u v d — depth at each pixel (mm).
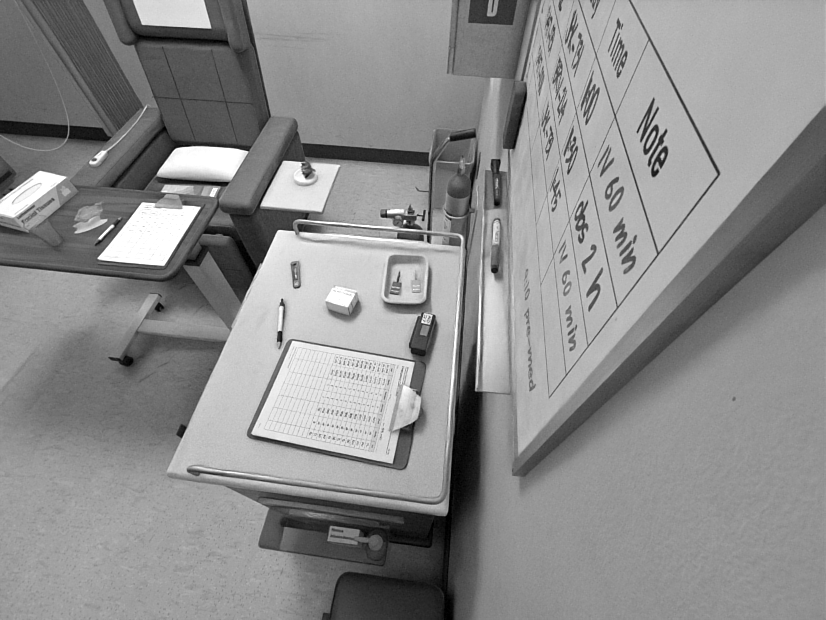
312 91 2427
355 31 2127
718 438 161
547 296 412
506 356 560
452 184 1709
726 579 150
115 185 1691
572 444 322
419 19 2045
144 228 1291
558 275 381
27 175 2682
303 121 2600
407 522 995
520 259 582
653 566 196
